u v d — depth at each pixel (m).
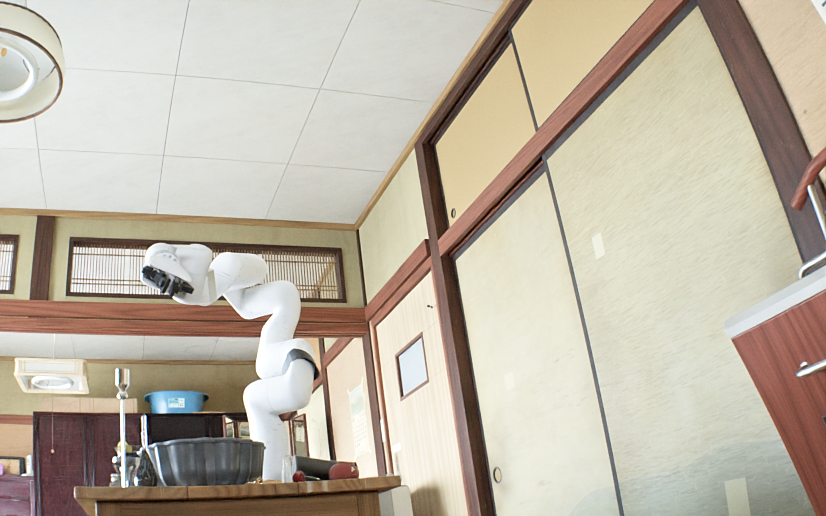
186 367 6.127
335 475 1.322
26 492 4.775
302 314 3.756
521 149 2.445
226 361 6.264
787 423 0.907
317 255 4.004
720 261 1.608
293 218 3.958
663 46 1.797
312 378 1.773
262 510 1.227
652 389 1.815
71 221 3.508
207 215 3.788
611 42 2.011
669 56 1.776
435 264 3.082
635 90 1.912
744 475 1.487
